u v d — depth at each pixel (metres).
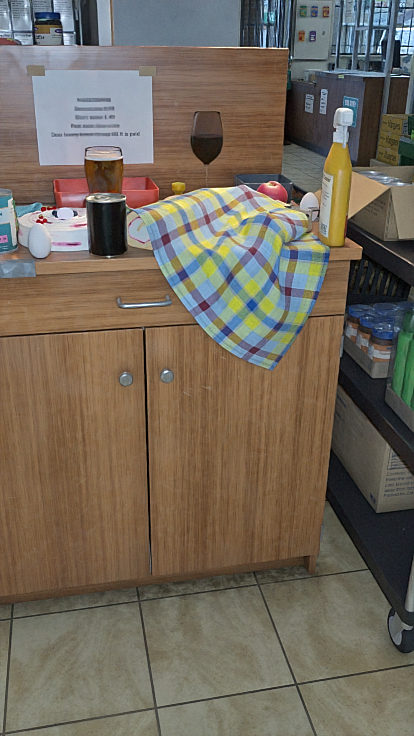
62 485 1.486
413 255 1.434
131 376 1.380
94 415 1.430
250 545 1.666
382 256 1.418
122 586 1.716
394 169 1.723
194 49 1.630
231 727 1.376
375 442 1.735
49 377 1.373
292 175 7.162
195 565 1.658
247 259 1.330
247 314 1.369
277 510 1.636
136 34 2.786
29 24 2.008
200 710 1.410
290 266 1.355
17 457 1.435
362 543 1.636
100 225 1.261
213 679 1.479
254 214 1.461
